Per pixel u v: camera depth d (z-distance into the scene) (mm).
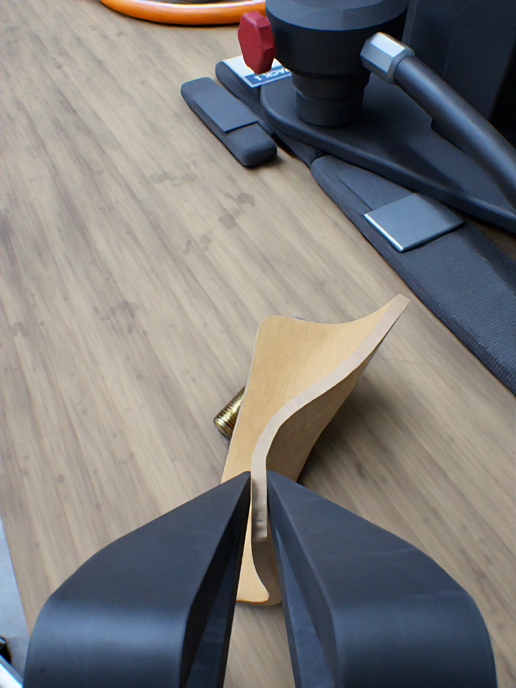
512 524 172
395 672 63
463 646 63
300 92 273
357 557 81
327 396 155
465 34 230
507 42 214
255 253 254
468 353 214
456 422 196
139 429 199
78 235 267
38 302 240
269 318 192
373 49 227
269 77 313
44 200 286
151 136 319
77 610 66
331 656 67
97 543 174
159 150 310
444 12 253
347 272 244
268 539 143
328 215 269
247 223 268
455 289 221
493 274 226
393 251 238
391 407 200
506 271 227
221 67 346
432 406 200
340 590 71
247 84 329
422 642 64
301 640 100
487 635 64
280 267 248
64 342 226
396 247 236
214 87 327
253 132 295
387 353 216
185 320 230
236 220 269
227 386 209
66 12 437
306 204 275
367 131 275
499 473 183
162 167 300
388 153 262
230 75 339
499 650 151
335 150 274
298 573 92
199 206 277
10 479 189
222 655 99
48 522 179
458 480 182
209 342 223
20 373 217
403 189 261
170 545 87
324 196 278
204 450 193
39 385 213
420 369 210
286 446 159
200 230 266
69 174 299
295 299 235
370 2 226
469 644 64
